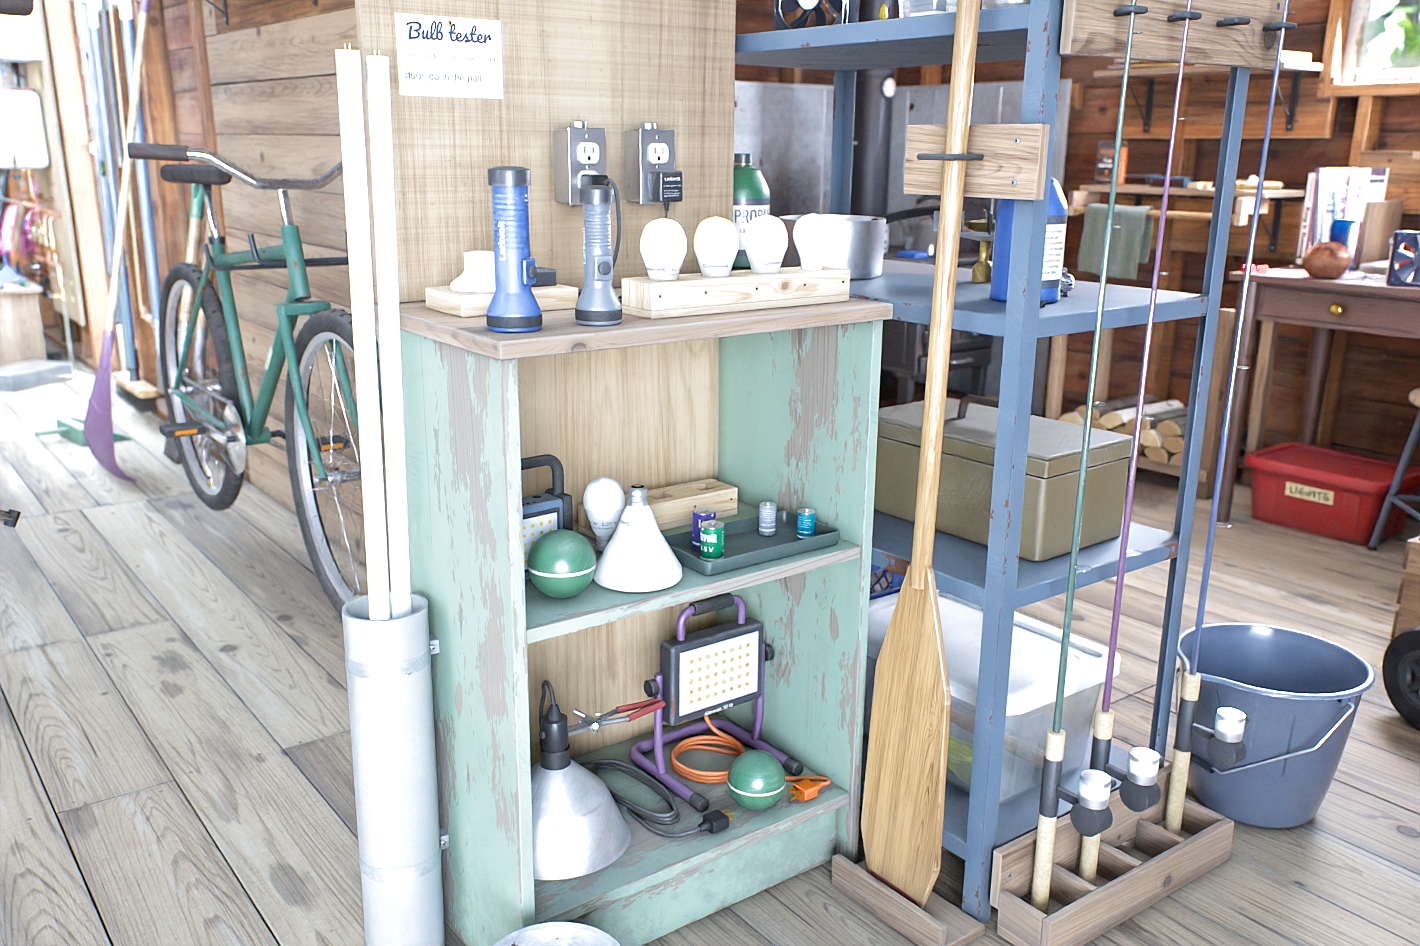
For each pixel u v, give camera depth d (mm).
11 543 3452
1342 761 2302
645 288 1532
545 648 1933
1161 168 4395
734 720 2141
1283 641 2208
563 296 1602
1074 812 1692
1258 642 2225
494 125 1680
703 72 1865
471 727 1610
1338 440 4035
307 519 2640
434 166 1642
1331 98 3804
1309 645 2180
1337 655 2135
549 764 1731
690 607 1891
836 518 1839
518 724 1497
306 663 2679
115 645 2766
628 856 1737
